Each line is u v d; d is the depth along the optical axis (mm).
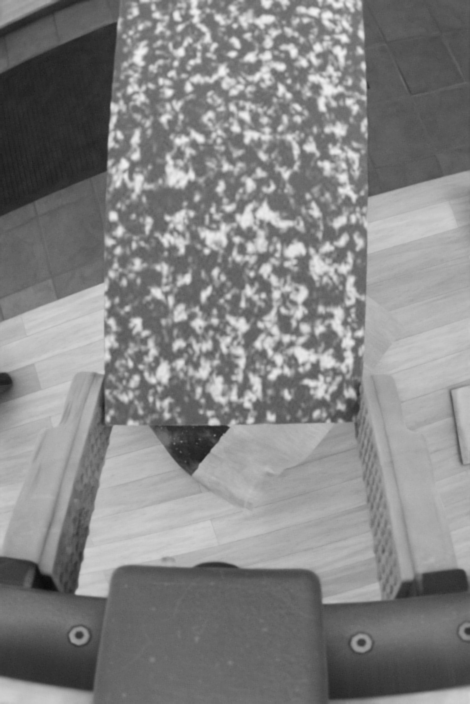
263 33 149
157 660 66
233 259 157
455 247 738
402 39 1548
